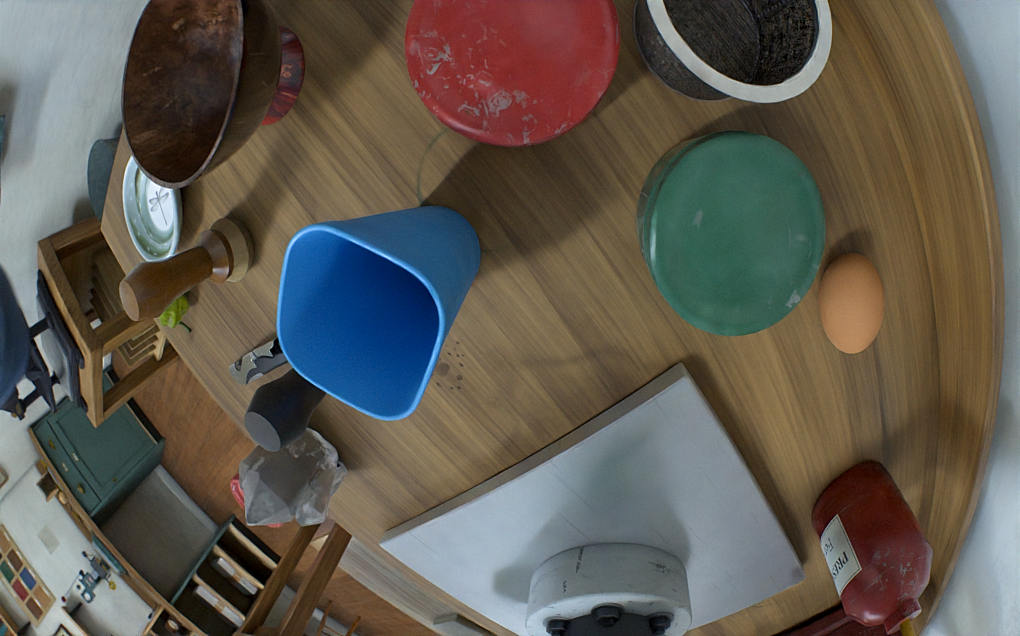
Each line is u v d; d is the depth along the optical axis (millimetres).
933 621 258
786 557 258
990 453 135
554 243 203
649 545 267
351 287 176
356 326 173
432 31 131
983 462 127
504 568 309
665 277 158
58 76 441
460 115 144
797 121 149
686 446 221
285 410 166
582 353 227
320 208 216
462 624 1636
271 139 201
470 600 350
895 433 208
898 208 148
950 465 179
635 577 241
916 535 145
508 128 143
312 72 180
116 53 614
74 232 828
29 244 689
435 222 165
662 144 171
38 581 845
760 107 151
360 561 1591
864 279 141
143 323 1030
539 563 298
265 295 252
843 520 205
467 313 229
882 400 200
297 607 986
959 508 163
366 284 187
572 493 253
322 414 291
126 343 1198
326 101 187
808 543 272
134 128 135
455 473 290
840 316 154
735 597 292
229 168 214
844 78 129
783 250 142
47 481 1246
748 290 153
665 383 212
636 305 209
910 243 153
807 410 215
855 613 158
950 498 182
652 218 150
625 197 186
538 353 232
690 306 161
